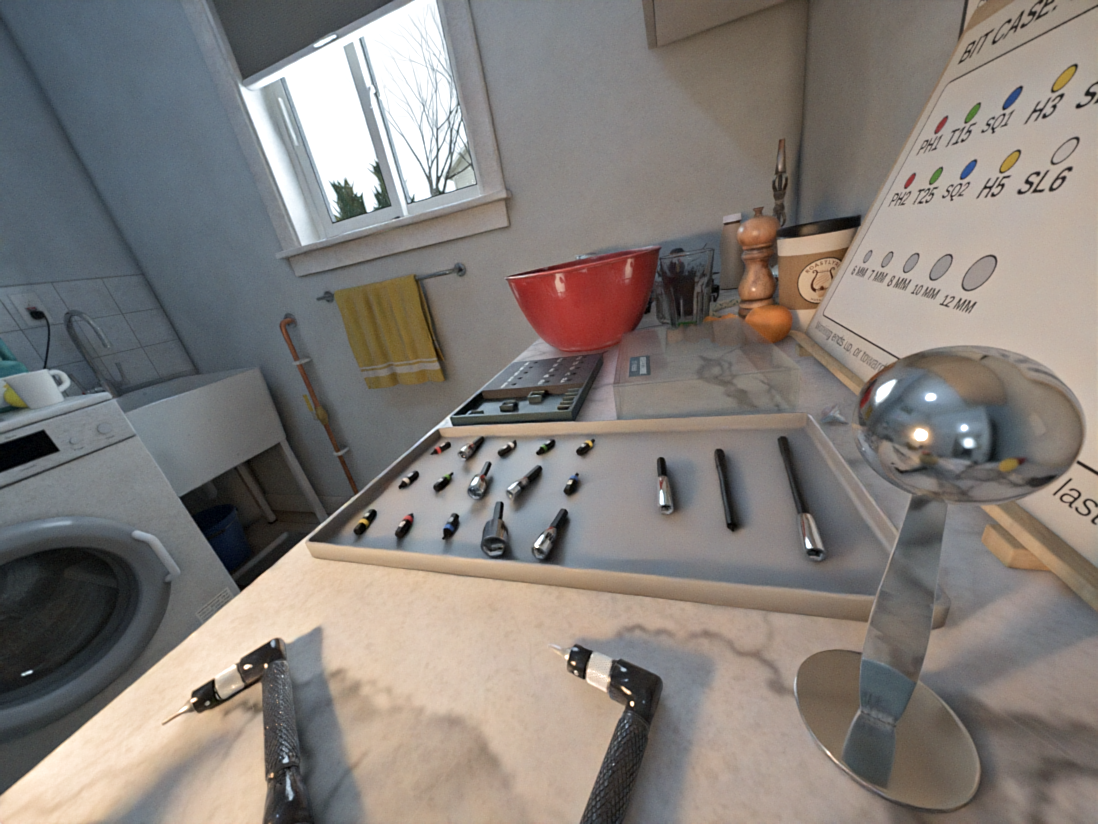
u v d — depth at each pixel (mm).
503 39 992
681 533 234
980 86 318
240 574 1728
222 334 1766
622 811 123
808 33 820
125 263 1700
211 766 166
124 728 190
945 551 194
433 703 173
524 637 195
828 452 273
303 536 1912
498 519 255
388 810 141
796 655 163
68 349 1526
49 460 909
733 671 162
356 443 1805
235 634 233
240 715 185
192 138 1386
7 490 854
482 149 1103
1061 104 240
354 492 1868
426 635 207
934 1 440
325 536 297
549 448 367
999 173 271
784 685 154
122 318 1680
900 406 84
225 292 1652
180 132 1390
